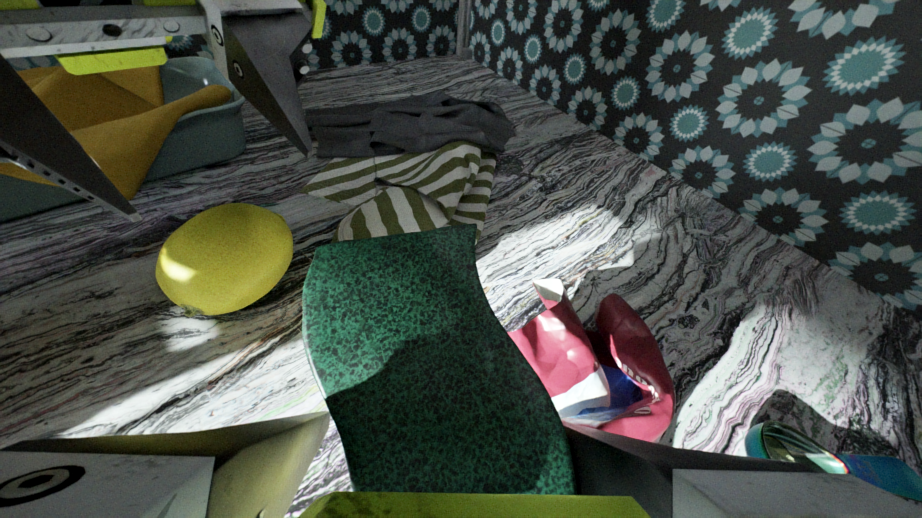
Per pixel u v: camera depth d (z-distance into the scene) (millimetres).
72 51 126
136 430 188
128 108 322
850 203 323
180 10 133
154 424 190
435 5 619
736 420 229
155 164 319
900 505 51
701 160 416
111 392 199
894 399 254
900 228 303
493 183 394
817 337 287
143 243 278
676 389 240
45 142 93
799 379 257
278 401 206
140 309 237
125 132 260
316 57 558
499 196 377
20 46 108
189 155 334
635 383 221
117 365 210
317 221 318
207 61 384
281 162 377
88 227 283
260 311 247
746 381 251
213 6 128
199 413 197
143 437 60
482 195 358
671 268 327
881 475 203
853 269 340
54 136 94
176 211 307
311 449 91
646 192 417
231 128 345
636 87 447
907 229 300
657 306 292
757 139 362
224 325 236
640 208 392
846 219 330
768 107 345
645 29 410
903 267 311
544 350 204
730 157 390
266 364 220
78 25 113
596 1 446
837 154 317
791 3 304
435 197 301
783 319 297
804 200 350
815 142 326
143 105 333
